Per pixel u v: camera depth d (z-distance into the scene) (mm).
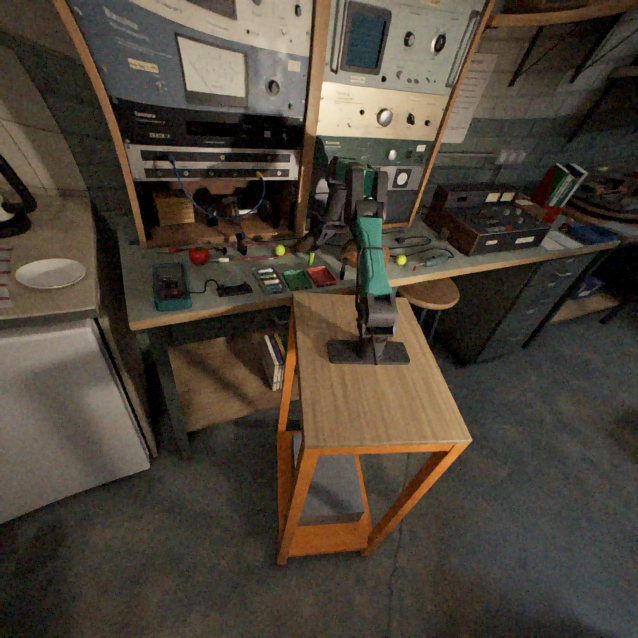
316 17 863
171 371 1065
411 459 1633
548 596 1343
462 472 1627
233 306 942
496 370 2171
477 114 1612
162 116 865
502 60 1499
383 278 763
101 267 1044
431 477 816
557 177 1674
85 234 1012
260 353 1722
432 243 1401
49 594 1148
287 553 1137
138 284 937
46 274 857
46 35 965
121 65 792
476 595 1289
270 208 1224
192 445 1515
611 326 2744
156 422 1565
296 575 1234
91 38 764
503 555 1398
